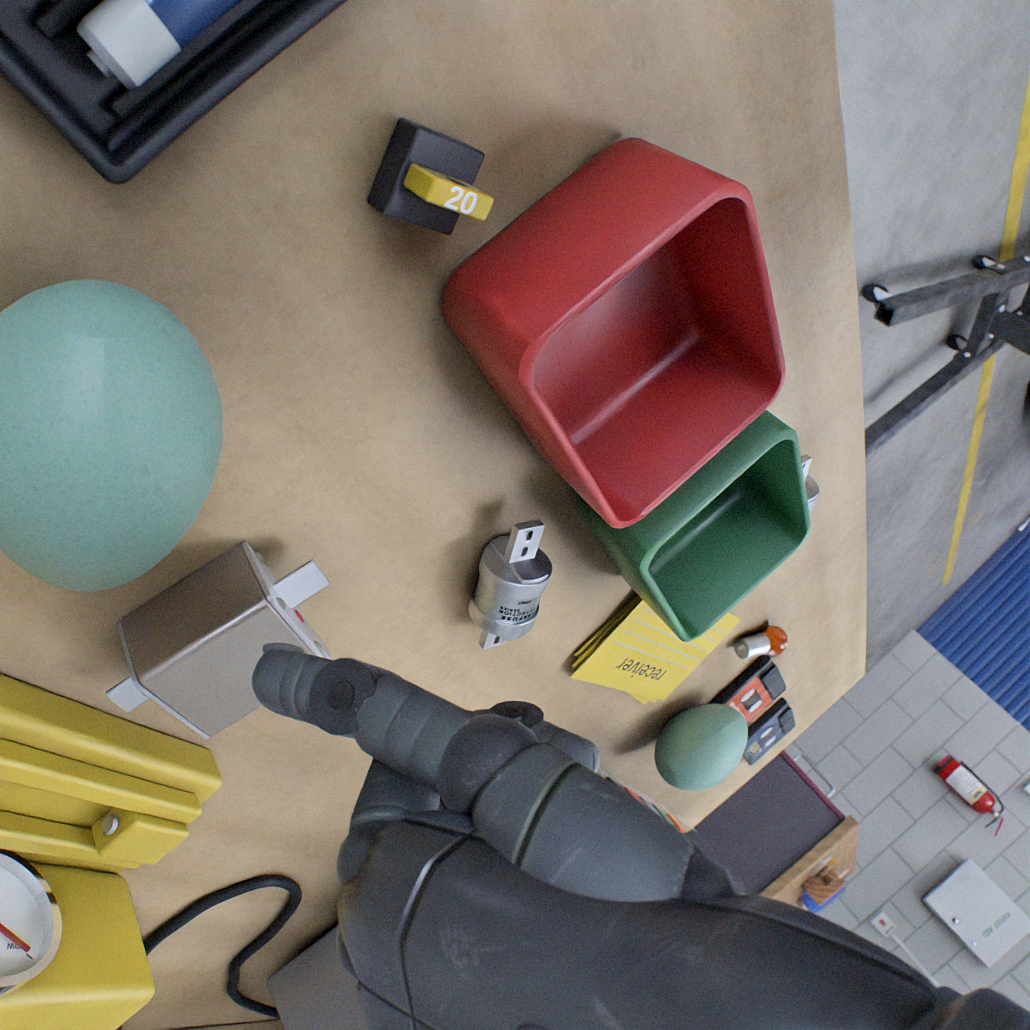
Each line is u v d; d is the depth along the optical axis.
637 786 0.625
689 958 0.105
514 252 0.210
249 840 0.358
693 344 0.290
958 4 1.503
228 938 0.414
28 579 0.207
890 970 0.102
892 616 4.323
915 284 2.133
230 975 0.438
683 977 0.103
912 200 1.864
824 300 0.334
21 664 0.223
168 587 0.238
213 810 0.326
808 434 0.404
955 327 2.457
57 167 0.150
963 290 2.009
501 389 0.236
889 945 4.046
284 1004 0.447
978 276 2.071
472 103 0.192
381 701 0.154
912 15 1.453
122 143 0.149
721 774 0.523
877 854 4.307
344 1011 0.430
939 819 4.250
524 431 0.270
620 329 0.270
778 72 0.237
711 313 0.271
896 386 2.472
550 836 0.125
